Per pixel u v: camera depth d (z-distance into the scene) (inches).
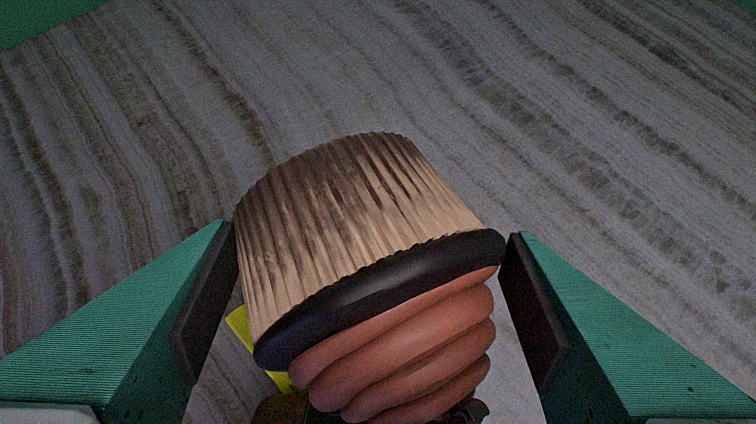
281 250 3.18
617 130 22.48
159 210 19.95
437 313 3.08
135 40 24.89
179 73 23.78
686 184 21.06
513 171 21.23
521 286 3.45
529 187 20.83
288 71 23.96
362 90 23.42
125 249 19.05
